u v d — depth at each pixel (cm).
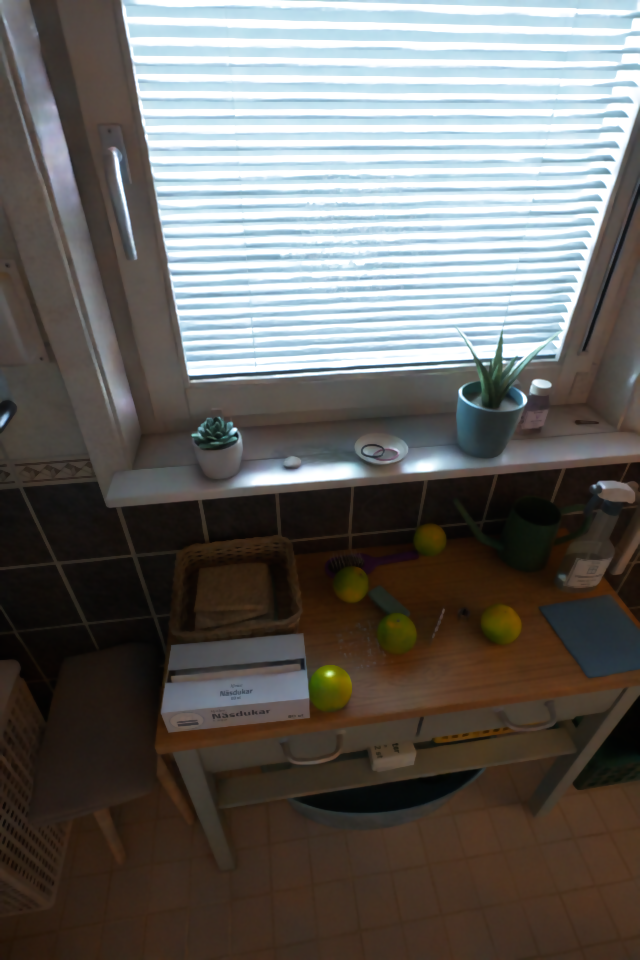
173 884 122.1
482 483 104.0
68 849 127.7
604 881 122.8
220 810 105.1
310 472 87.2
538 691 83.6
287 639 84.3
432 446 93.9
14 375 76.1
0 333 67.2
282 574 103.2
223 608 90.5
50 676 123.2
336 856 126.7
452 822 132.8
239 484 84.4
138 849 127.8
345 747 91.4
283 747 85.1
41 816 91.6
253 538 101.4
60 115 66.2
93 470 88.5
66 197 66.9
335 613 96.1
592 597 99.3
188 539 101.9
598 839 129.8
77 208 71.0
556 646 90.4
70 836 130.0
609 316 96.0
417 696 82.8
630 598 139.0
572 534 106.2
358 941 113.9
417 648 90.0
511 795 138.0
